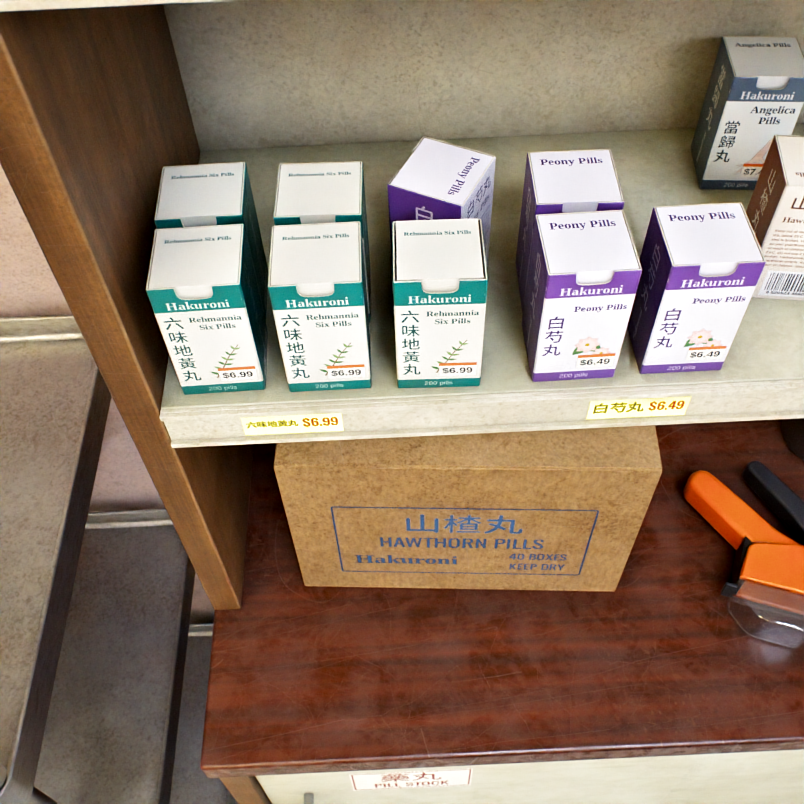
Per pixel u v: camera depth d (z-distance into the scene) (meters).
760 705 0.700
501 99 0.656
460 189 0.506
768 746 0.692
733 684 0.710
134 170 0.502
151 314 0.523
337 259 0.474
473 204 0.514
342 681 0.720
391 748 0.687
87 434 0.731
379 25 0.605
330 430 0.552
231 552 0.729
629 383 0.534
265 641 0.743
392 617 0.752
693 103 0.665
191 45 0.612
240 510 0.778
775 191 0.519
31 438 0.753
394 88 0.645
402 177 0.514
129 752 0.940
